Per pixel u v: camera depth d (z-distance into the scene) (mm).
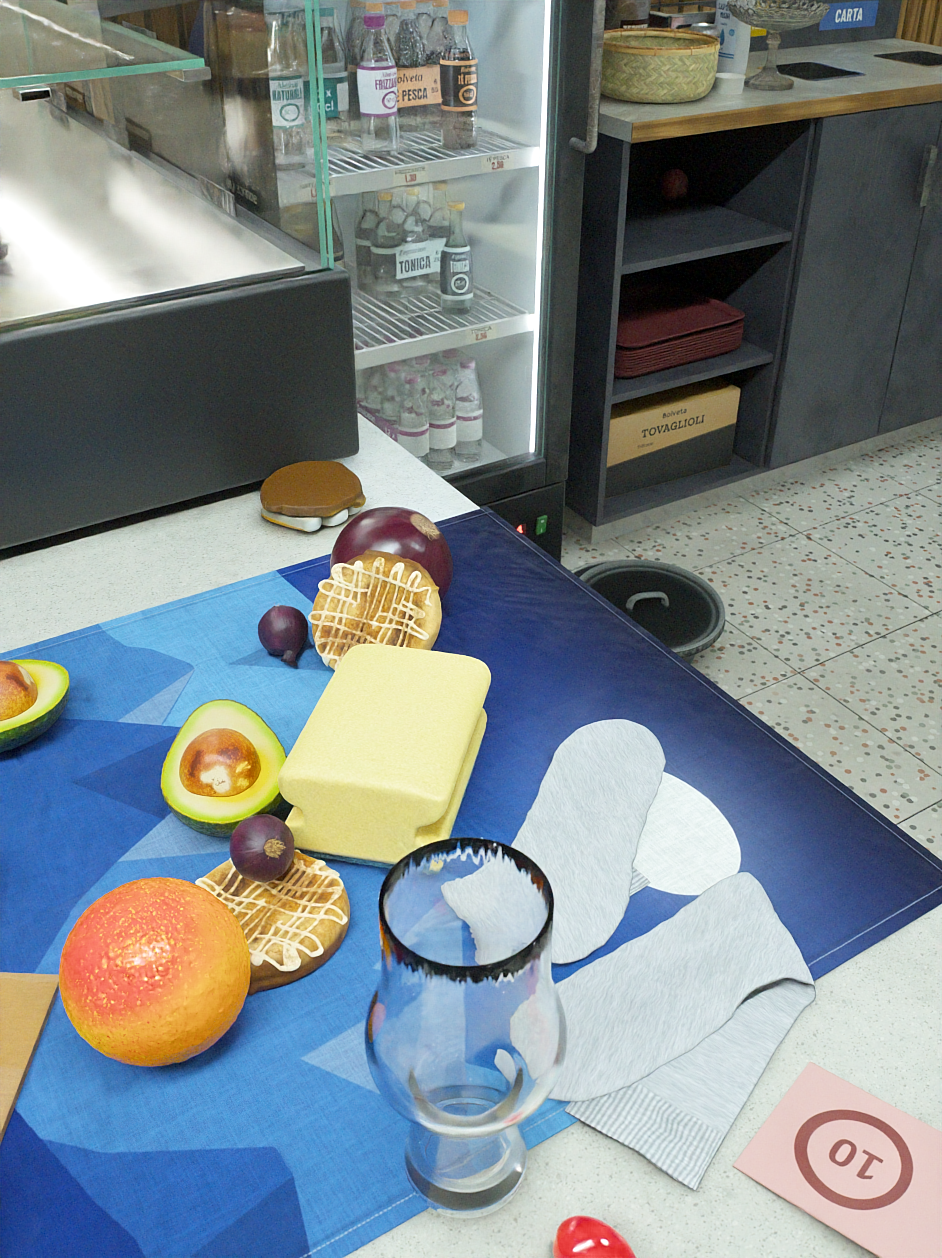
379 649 694
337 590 751
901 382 2991
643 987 562
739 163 2641
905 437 3219
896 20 3041
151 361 861
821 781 688
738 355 2720
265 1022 549
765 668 2371
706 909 601
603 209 2322
